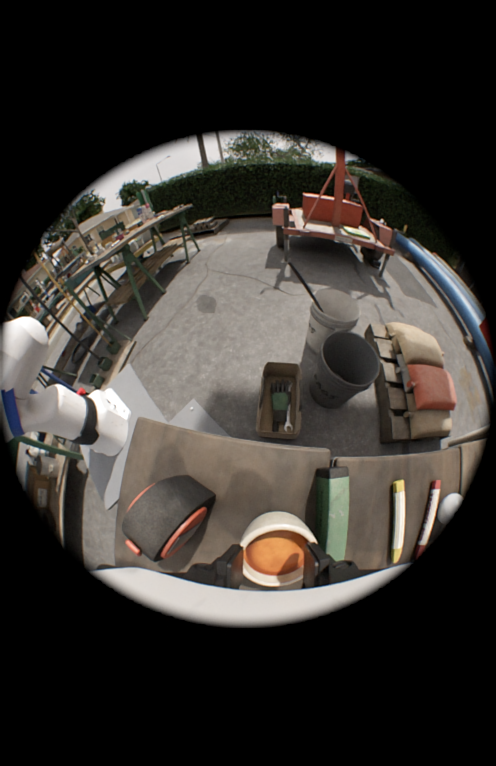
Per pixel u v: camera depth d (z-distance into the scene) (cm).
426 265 148.6
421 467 12.4
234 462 16.8
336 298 96.6
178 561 11.4
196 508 10.5
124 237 103.3
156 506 9.2
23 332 11.2
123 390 46.3
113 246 92.5
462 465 9.8
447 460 11.3
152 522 8.3
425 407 61.5
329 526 9.4
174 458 17.5
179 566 11.0
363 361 79.7
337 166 69.6
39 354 15.3
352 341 79.1
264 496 14.8
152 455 17.8
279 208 140.7
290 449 16.7
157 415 41.3
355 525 11.6
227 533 13.2
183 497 10.8
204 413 102.7
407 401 75.0
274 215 147.3
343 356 90.9
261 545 9.4
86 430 27.2
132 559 10.9
